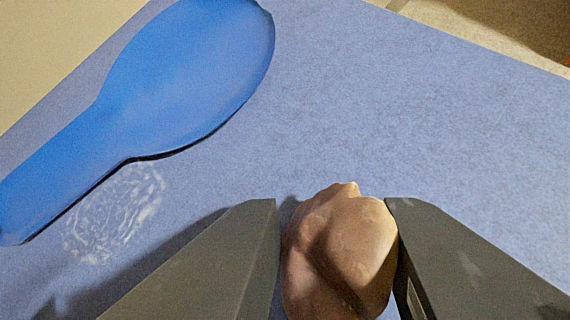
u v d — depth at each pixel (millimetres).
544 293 53
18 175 166
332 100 144
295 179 132
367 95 140
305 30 169
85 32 471
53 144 166
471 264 61
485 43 1103
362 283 69
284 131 145
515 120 116
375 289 69
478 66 130
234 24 170
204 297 59
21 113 473
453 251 65
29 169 167
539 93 118
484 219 105
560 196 102
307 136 140
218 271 66
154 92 170
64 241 155
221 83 163
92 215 157
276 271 95
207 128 145
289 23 175
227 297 58
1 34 400
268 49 153
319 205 93
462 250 66
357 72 147
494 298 53
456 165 115
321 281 84
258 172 139
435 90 131
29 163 166
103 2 465
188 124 157
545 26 1064
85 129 167
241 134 151
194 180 148
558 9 1077
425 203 87
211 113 154
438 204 111
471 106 123
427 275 59
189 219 139
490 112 120
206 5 172
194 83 168
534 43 1049
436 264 62
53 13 427
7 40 408
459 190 111
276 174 136
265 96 157
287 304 92
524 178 107
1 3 382
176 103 166
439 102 128
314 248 86
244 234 79
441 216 79
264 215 88
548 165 106
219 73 165
